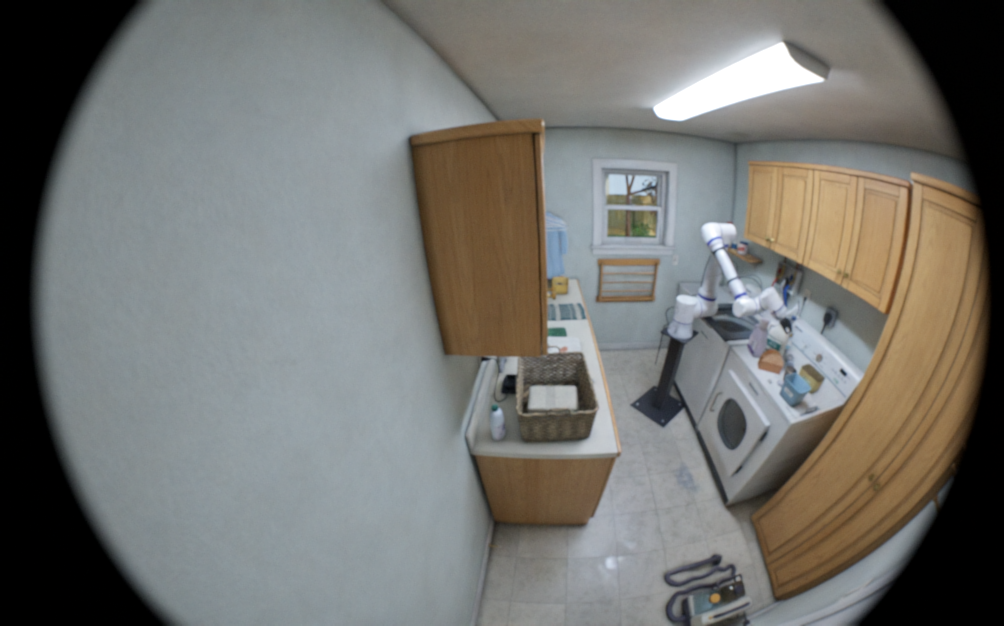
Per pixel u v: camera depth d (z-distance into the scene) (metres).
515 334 0.831
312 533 0.254
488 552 1.246
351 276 0.444
